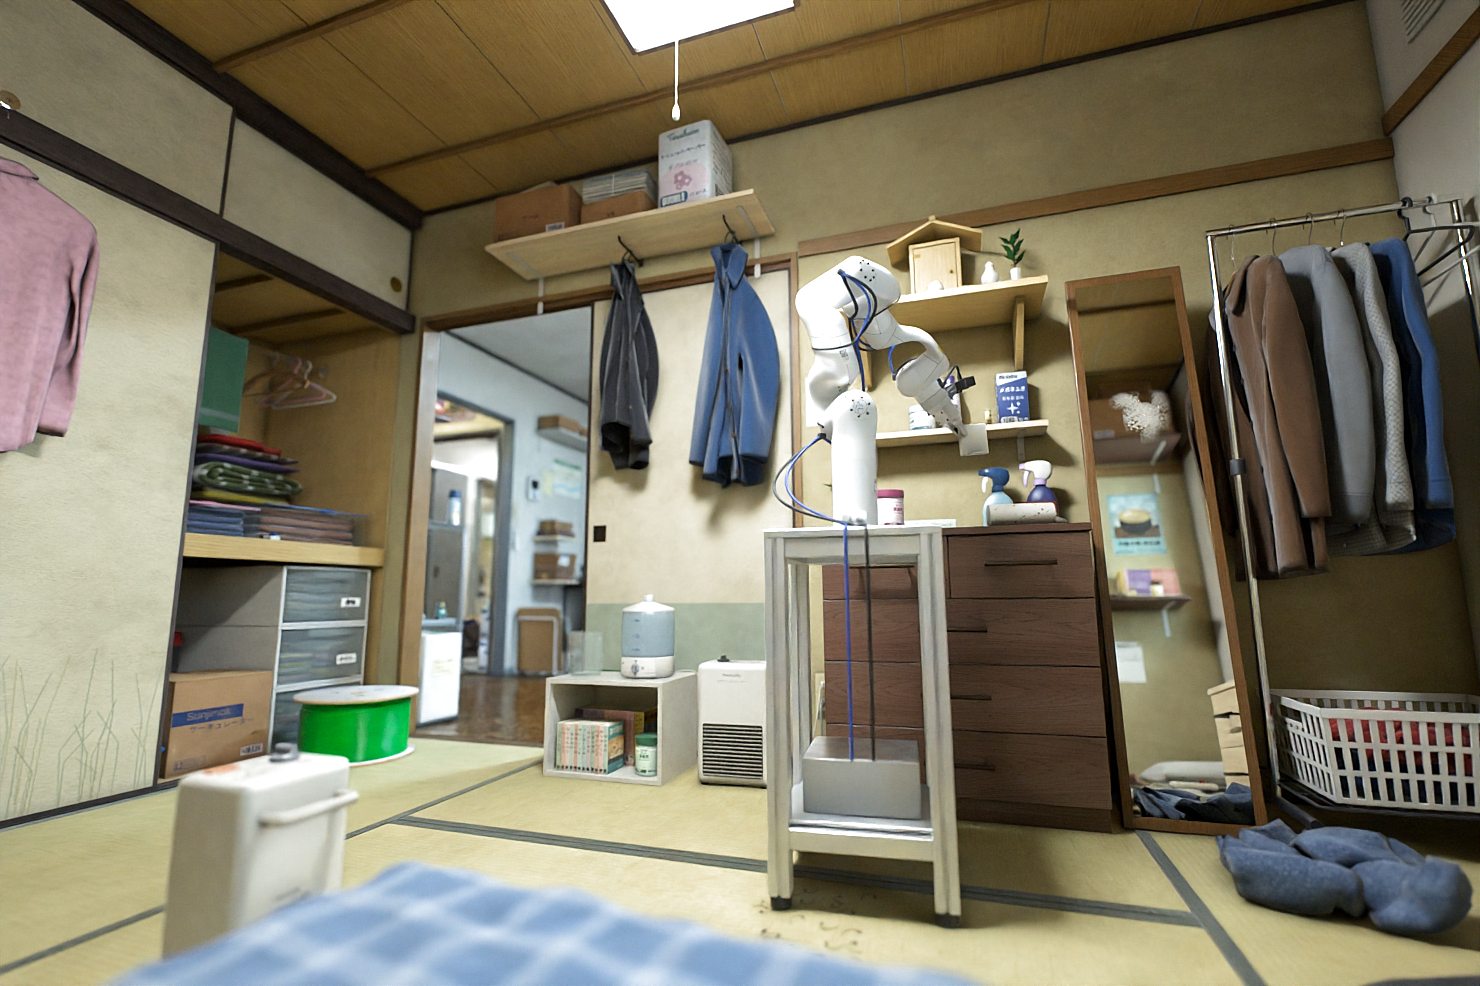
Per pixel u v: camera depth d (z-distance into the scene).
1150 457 1.763
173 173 2.075
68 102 1.828
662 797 1.861
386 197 2.859
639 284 2.618
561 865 1.390
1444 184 1.686
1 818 1.626
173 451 2.037
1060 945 1.055
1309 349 1.544
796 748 1.493
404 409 2.933
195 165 2.138
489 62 2.193
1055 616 1.623
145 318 1.983
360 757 2.239
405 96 2.338
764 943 0.565
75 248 1.750
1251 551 1.625
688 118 2.461
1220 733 1.561
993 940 1.073
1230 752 1.546
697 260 2.558
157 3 1.959
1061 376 2.080
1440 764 1.348
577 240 2.498
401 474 2.887
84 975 0.981
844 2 1.983
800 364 2.364
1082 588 1.613
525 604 5.043
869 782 1.232
